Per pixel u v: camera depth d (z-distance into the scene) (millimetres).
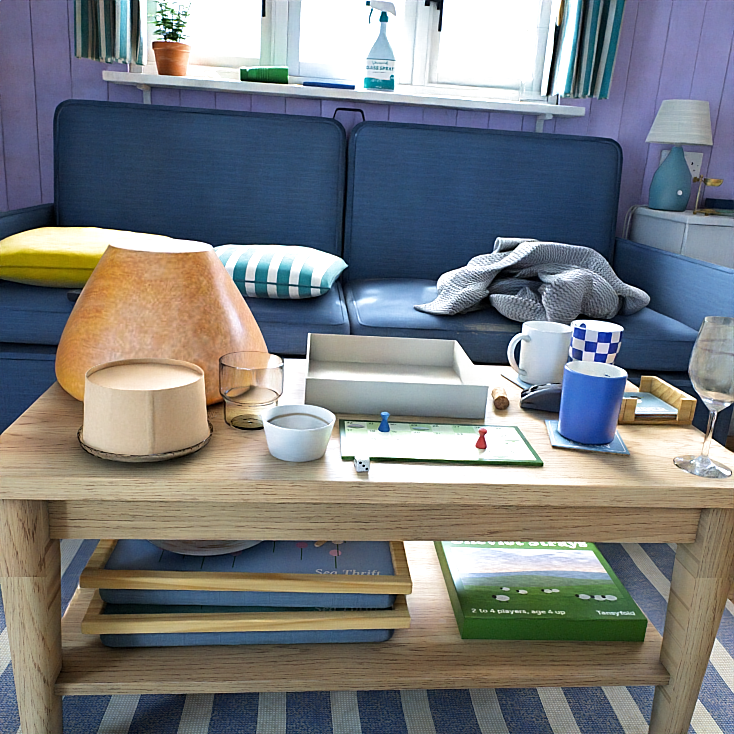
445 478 839
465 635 1031
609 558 1567
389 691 1133
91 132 2164
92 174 2180
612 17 2190
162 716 1053
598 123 2427
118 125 2166
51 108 2290
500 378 1247
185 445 833
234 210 2227
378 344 1269
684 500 864
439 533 889
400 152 2247
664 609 1396
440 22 2301
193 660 953
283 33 2304
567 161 2287
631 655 1022
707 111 2253
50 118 2298
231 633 970
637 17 2342
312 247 2266
